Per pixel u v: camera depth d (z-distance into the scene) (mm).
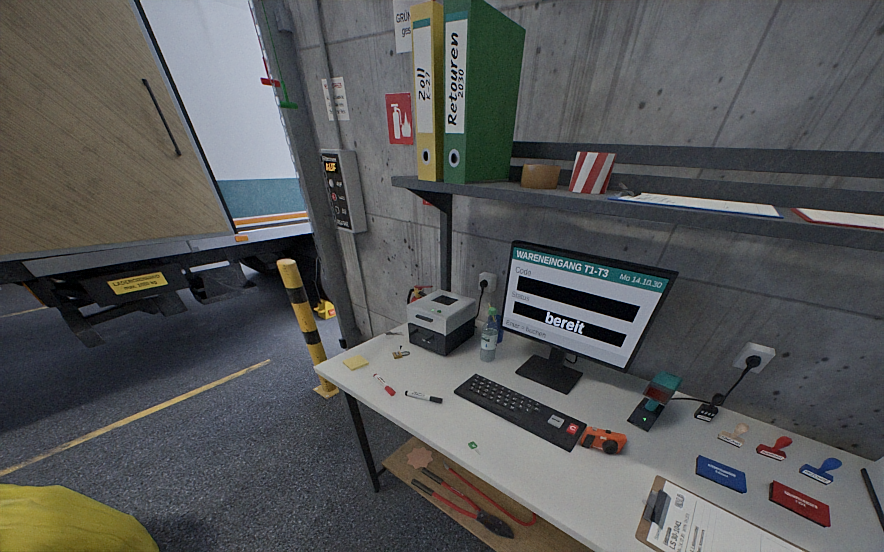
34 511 1005
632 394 1048
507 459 806
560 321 981
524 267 959
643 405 928
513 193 751
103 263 1888
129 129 1607
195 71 1854
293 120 1519
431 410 945
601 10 785
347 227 1686
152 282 2108
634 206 622
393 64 1172
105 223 1706
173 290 2215
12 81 1332
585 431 831
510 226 1228
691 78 755
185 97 1867
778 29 650
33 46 1327
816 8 613
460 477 1580
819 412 946
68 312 2180
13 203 1478
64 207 1586
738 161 691
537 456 818
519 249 937
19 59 1320
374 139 1399
